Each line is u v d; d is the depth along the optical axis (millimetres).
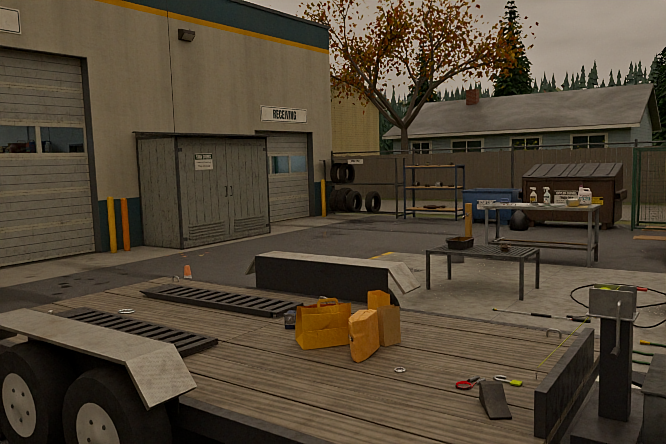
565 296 6599
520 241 9046
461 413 2593
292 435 2426
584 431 2489
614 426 2526
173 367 2663
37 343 3255
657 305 6106
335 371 3148
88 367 3198
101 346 2743
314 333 3522
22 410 3197
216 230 11712
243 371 3180
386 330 3527
